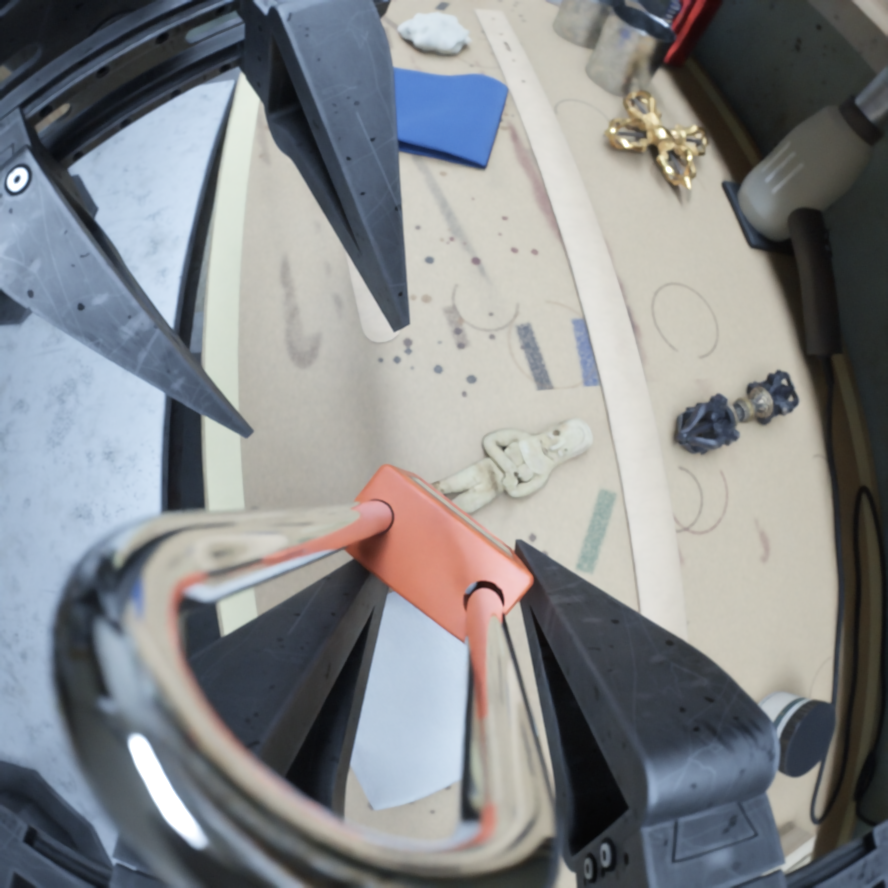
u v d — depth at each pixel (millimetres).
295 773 72
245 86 354
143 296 87
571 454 304
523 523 304
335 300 318
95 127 78
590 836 66
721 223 386
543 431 317
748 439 339
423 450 305
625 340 336
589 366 332
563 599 83
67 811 261
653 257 362
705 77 457
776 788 281
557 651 79
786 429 348
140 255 394
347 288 321
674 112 419
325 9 63
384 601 111
